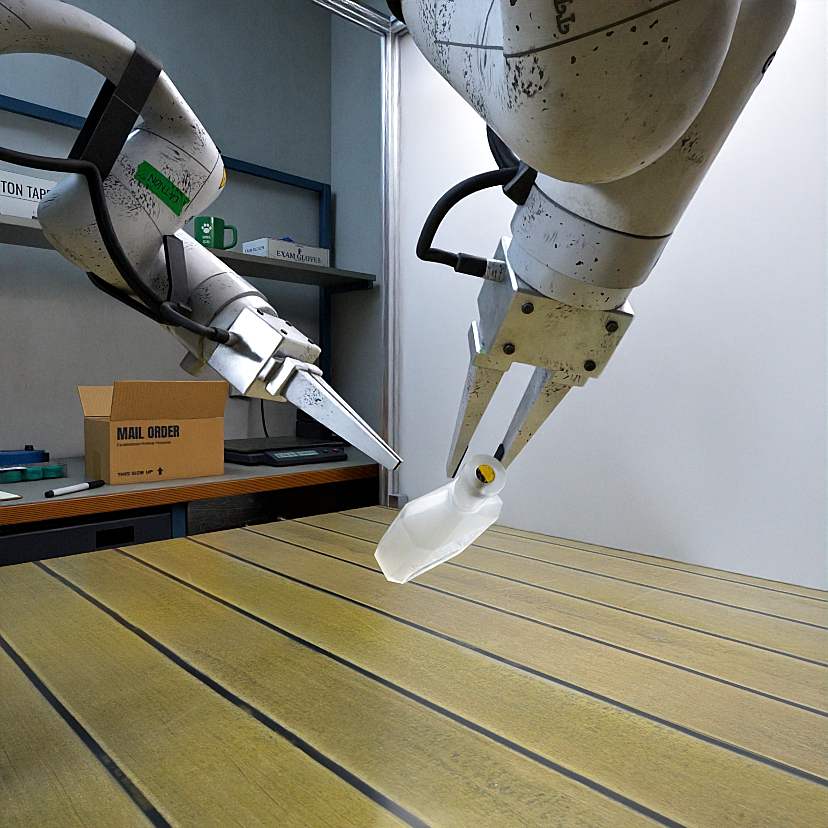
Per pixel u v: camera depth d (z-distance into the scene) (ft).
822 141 2.722
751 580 2.907
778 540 2.881
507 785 1.414
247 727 1.644
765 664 2.034
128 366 6.194
